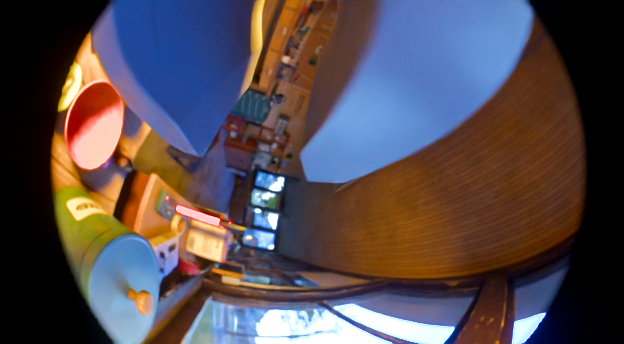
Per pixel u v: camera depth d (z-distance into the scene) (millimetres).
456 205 932
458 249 776
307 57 1855
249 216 6236
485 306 154
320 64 53
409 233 1302
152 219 249
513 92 421
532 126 295
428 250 1035
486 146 747
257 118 2420
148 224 227
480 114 800
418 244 1158
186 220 509
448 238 902
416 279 938
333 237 2584
